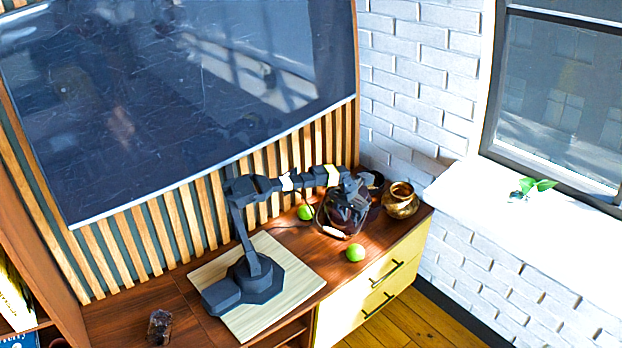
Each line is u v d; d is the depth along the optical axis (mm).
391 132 1336
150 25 964
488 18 837
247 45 1069
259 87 1119
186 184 1217
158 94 1017
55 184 988
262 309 1022
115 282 1238
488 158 970
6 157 1007
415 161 1232
